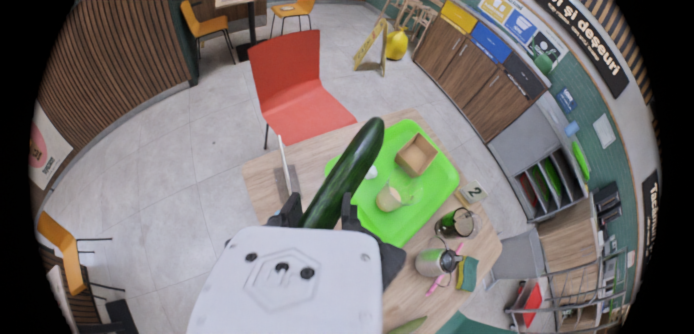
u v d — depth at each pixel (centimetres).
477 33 142.6
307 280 8.4
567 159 128.1
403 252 12.4
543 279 131.7
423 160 63.2
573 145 106.5
